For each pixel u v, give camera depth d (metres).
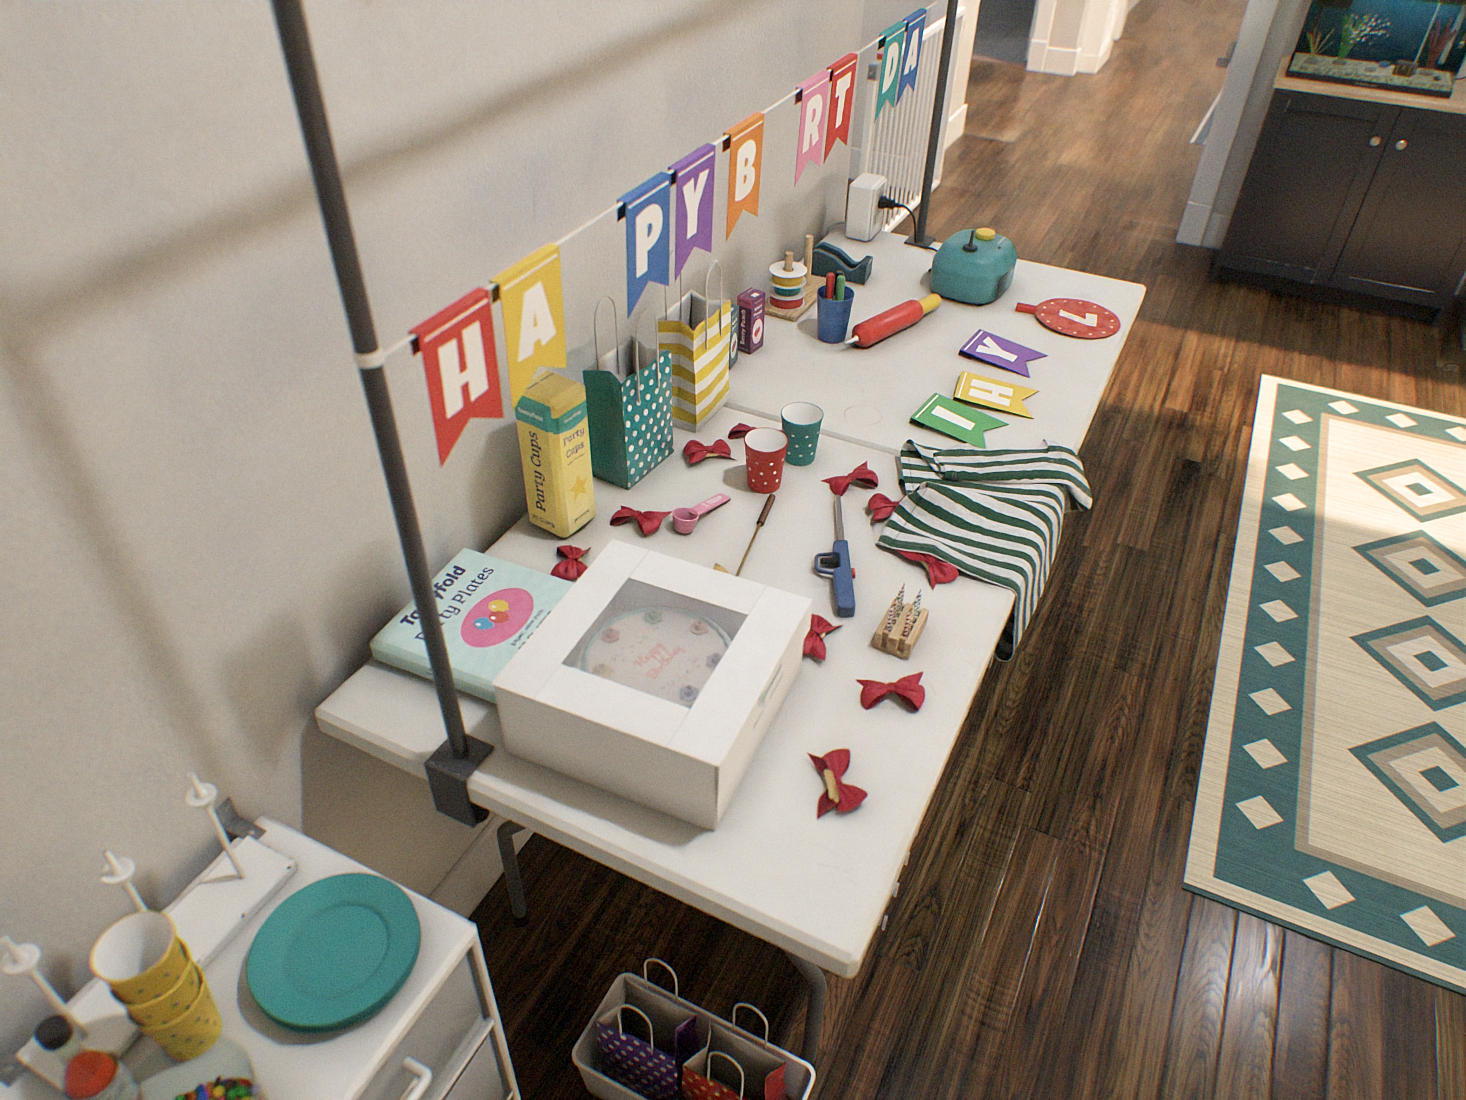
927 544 1.566
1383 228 3.682
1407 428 3.262
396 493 1.001
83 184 0.884
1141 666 2.438
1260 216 3.839
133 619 1.064
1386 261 3.737
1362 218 3.689
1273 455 3.130
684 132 1.792
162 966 0.961
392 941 1.141
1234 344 3.679
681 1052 1.602
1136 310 2.258
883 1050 1.734
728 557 1.573
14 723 0.978
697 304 1.835
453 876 1.816
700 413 1.821
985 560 1.570
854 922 1.108
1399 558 2.761
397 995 1.118
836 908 1.120
